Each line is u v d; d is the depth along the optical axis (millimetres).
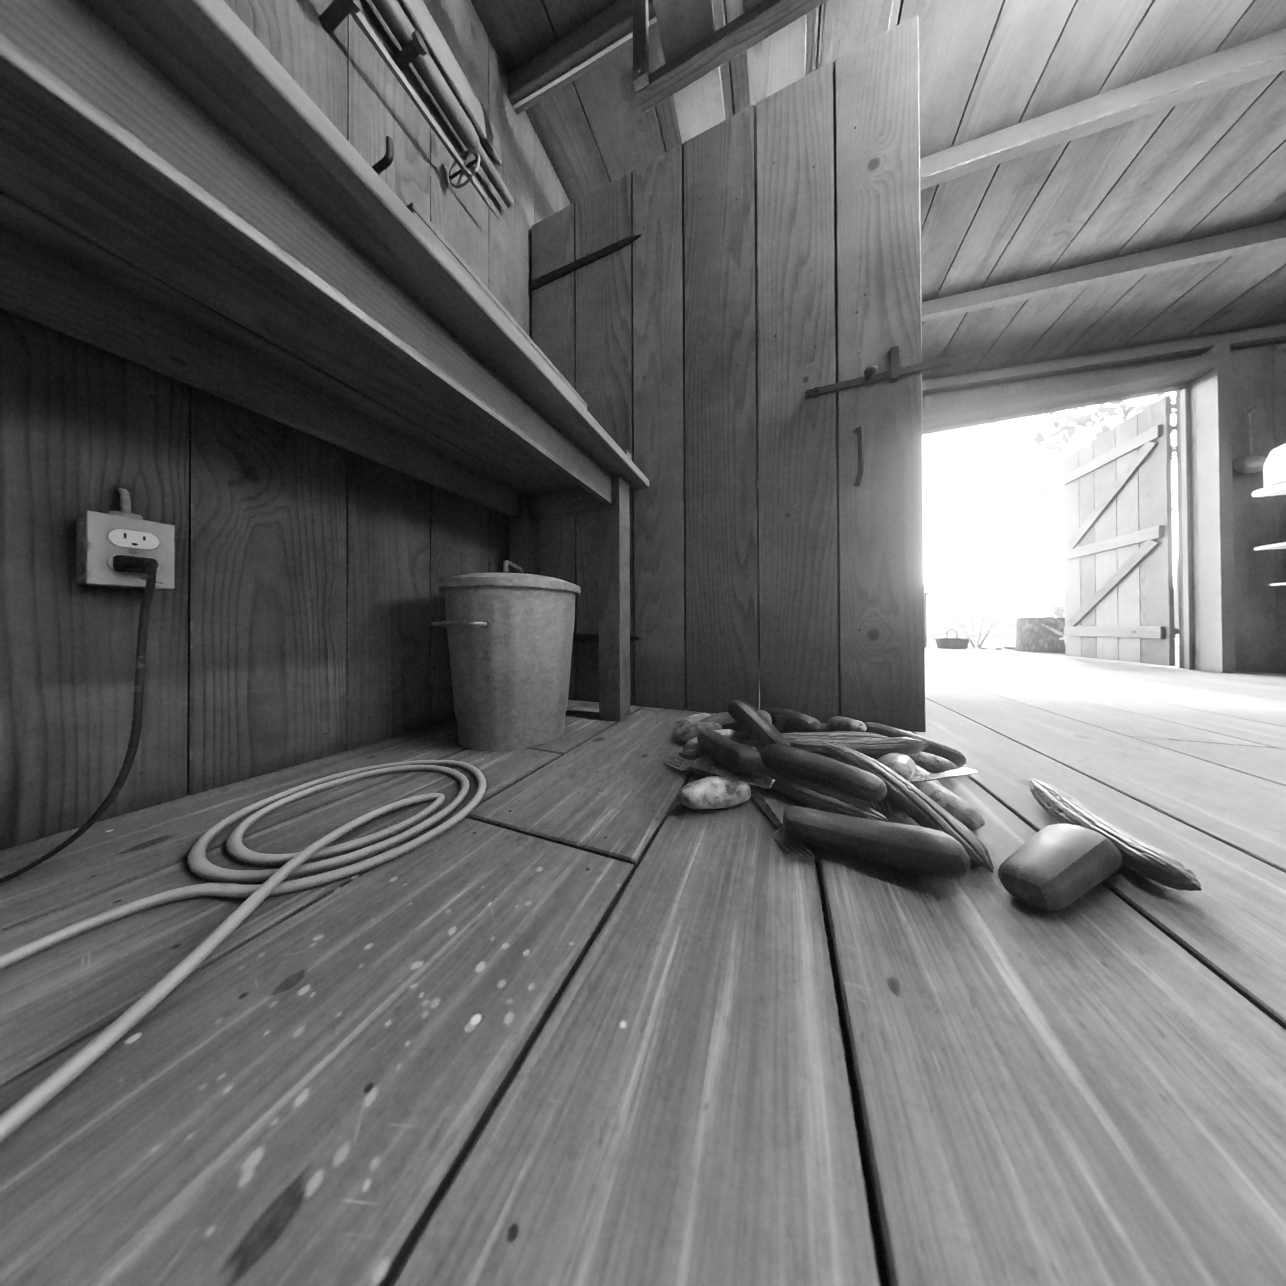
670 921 261
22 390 359
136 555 394
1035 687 1257
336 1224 129
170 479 445
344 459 624
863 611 745
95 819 331
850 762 438
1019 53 915
